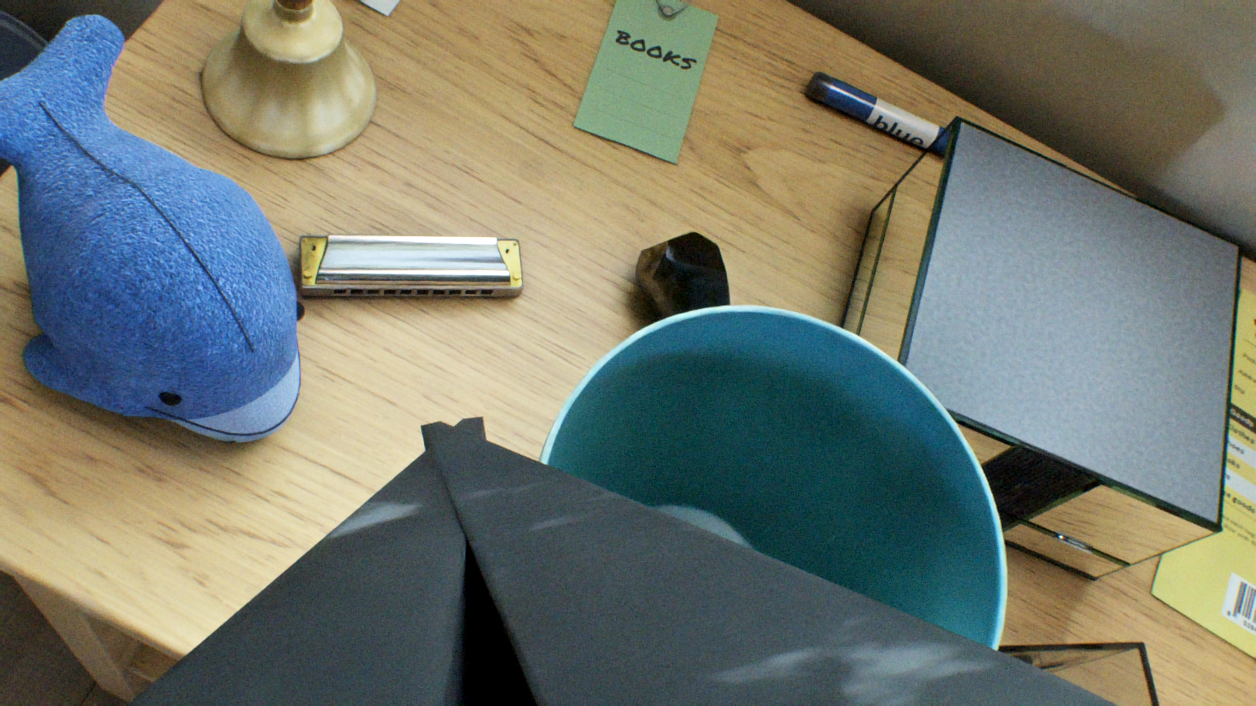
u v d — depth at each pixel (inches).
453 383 21.77
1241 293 27.88
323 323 21.57
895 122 26.59
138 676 40.90
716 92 26.22
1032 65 27.34
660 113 25.54
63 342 17.77
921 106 27.69
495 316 22.55
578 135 24.77
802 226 25.35
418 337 21.96
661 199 24.67
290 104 22.10
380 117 23.67
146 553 19.16
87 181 17.28
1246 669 23.80
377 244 21.72
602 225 24.02
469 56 24.85
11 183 21.08
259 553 19.63
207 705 1.98
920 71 28.83
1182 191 28.51
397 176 23.22
